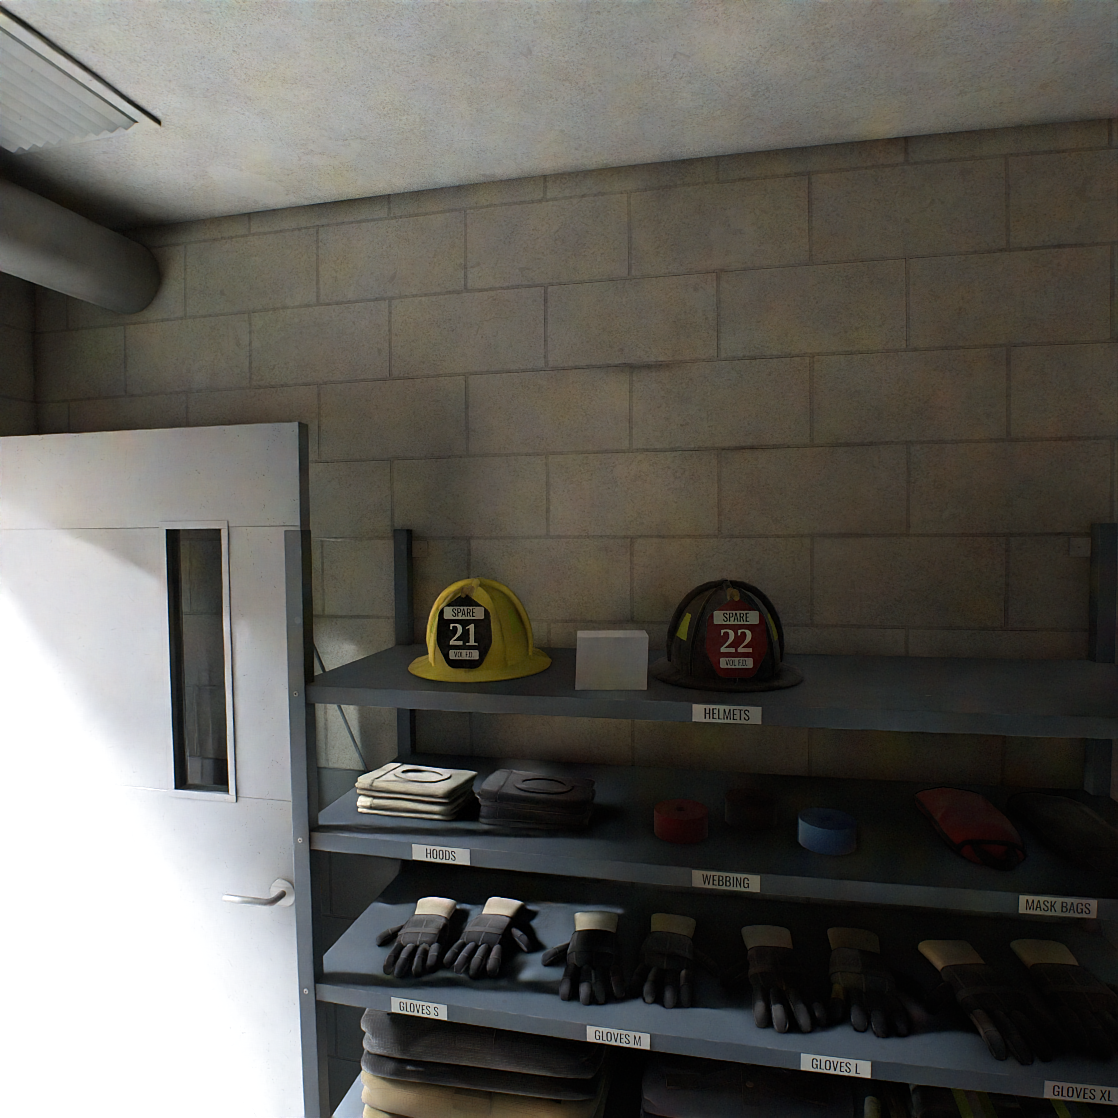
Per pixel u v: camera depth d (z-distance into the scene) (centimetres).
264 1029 166.9
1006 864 111.1
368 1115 140.9
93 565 171.6
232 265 187.6
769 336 159.0
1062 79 130.2
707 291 161.5
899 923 151.6
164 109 138.6
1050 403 147.2
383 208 177.8
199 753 195.2
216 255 188.5
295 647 131.2
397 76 130.3
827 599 158.4
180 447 165.5
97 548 171.2
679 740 166.6
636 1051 162.9
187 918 170.0
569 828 131.9
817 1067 113.6
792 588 159.9
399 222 177.0
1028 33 117.8
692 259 162.0
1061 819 121.2
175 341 192.2
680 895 165.5
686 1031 119.7
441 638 135.0
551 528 171.4
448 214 174.1
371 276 179.1
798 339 157.7
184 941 170.4
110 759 172.7
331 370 182.4
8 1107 184.2
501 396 172.9
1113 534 142.2
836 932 144.3
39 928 179.3
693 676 129.1
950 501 152.2
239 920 167.0
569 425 169.5
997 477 150.0
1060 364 146.5
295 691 131.3
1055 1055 111.1
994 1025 115.1
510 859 123.9
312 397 183.8
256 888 165.8
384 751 183.0
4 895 181.2
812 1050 114.5
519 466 172.5
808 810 129.2
